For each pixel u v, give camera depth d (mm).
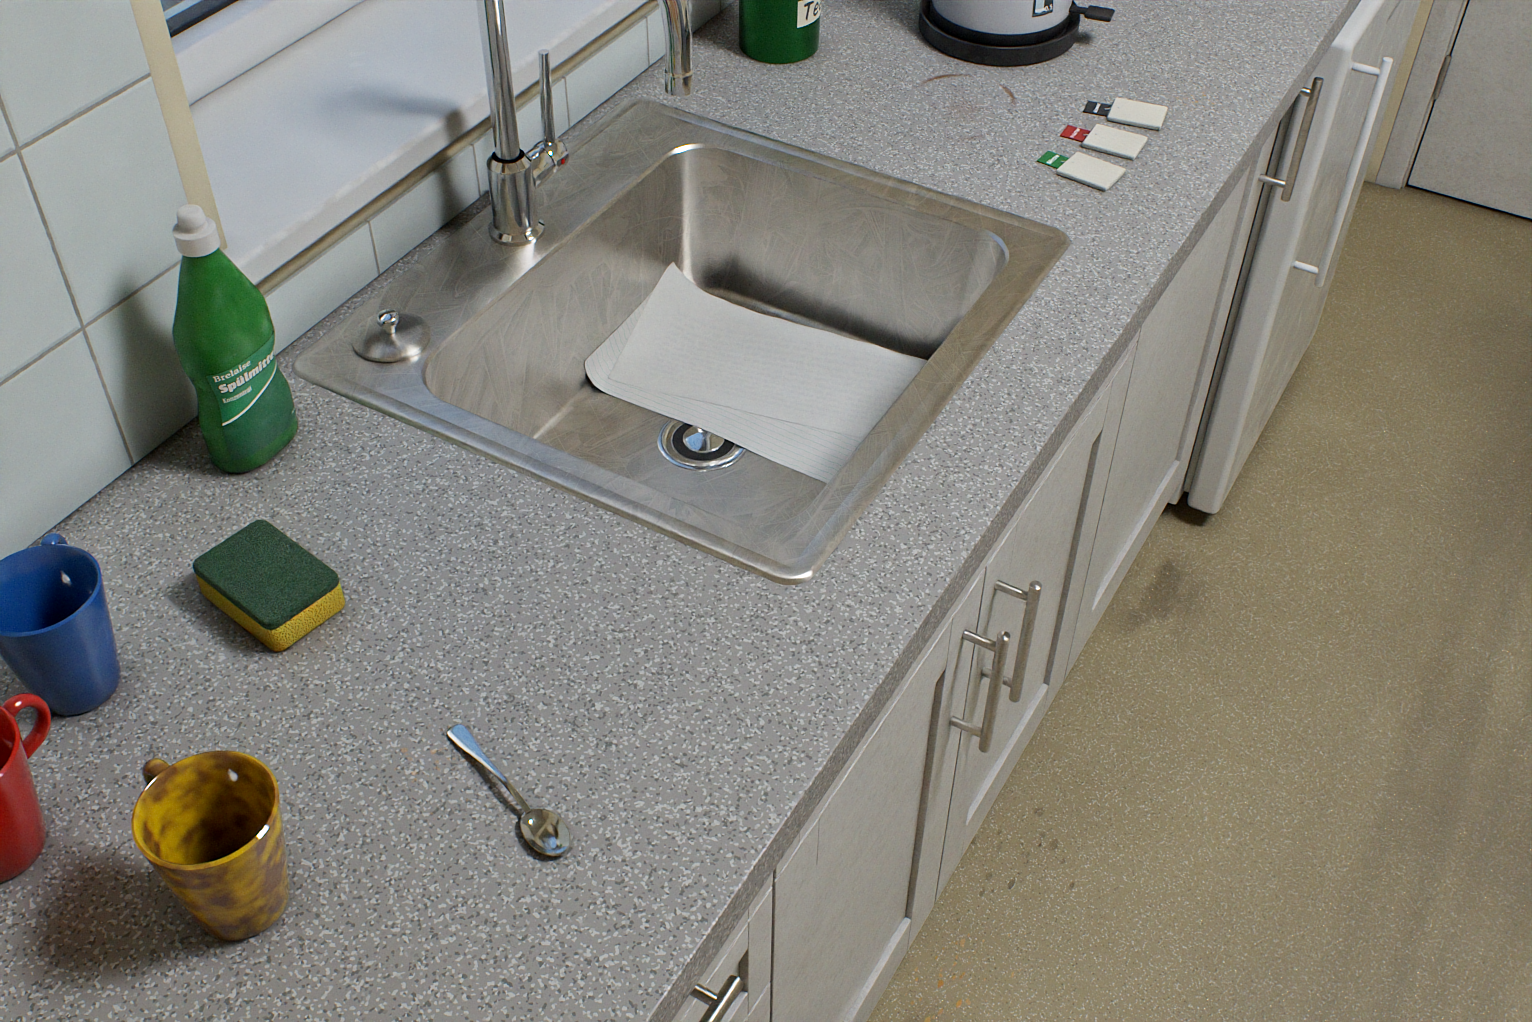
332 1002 931
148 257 1197
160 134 1164
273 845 919
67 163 1101
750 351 1637
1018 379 1349
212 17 1450
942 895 2030
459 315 1405
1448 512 2544
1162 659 2317
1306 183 2054
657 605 1159
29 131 1064
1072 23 1771
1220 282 2079
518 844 1010
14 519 1175
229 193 1331
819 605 1160
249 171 1356
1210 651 2329
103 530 1212
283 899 964
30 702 976
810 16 1713
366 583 1174
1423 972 1955
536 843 1007
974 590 1439
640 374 1613
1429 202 3190
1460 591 2419
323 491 1245
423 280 1442
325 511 1228
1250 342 2243
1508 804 2136
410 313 1398
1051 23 1731
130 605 1156
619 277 1591
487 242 1486
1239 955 1971
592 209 1527
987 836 2095
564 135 1629
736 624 1147
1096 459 1727
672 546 1203
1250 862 2068
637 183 1567
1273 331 2249
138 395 1239
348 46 1515
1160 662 2313
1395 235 3105
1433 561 2464
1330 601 2402
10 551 1182
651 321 1648
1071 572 1852
